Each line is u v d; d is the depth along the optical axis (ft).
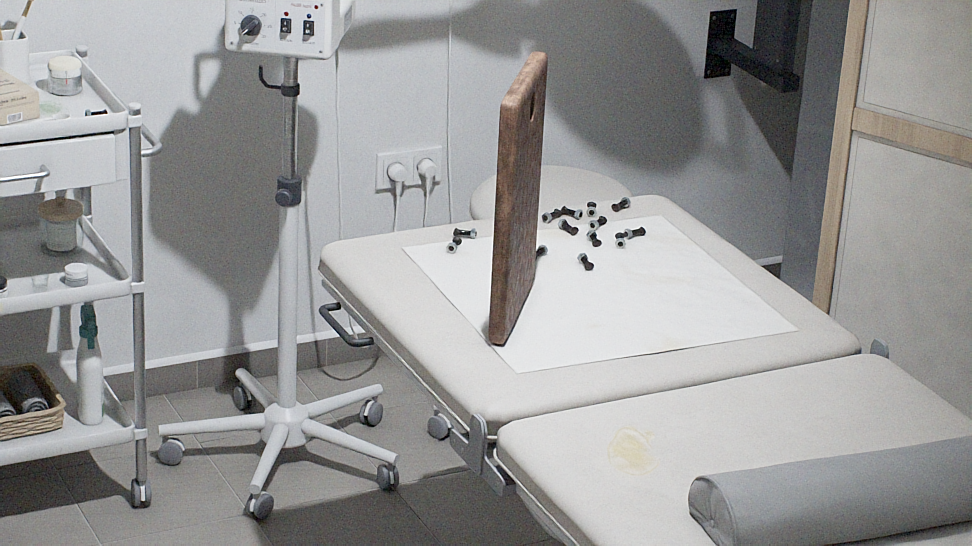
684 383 10.984
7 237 13.862
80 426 13.757
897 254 12.306
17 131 12.457
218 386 15.449
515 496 14.270
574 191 14.509
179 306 15.103
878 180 12.227
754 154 16.823
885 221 12.284
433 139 15.474
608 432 10.371
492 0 15.229
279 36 12.942
